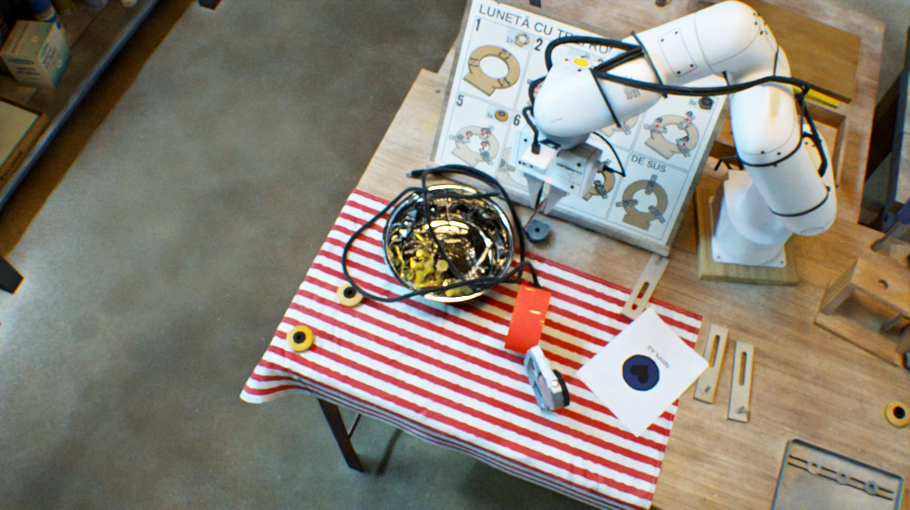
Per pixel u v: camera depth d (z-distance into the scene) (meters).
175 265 2.287
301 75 2.621
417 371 1.237
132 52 2.641
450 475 2.054
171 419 2.081
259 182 2.426
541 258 1.336
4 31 2.316
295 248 2.330
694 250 1.358
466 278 1.287
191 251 2.310
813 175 0.975
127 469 2.013
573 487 1.191
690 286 1.326
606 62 0.947
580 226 1.369
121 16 2.454
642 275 1.319
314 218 2.378
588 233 1.363
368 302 1.286
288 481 2.026
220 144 2.483
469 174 1.373
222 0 2.763
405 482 2.041
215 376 2.143
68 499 1.967
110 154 2.450
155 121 2.514
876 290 1.193
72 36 2.410
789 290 1.332
